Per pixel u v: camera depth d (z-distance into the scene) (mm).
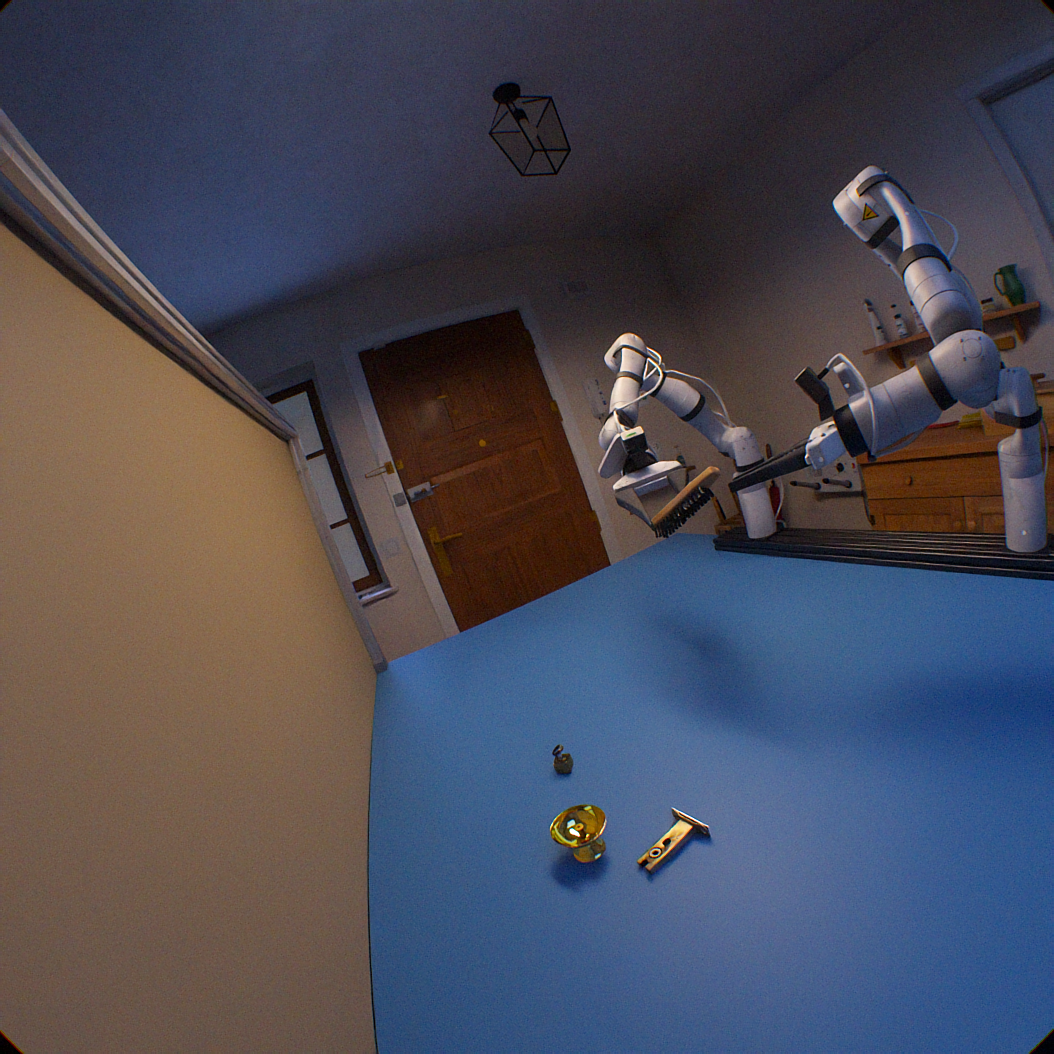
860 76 809
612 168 1627
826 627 693
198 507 499
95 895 102
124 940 98
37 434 194
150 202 791
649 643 954
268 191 1061
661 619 1052
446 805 618
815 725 486
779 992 179
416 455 2076
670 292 2509
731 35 772
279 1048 124
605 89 1064
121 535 297
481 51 790
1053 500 702
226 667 423
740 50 846
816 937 214
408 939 354
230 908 203
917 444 1202
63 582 199
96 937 82
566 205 1897
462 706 966
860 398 408
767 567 1078
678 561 1431
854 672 540
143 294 354
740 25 717
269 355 1843
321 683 760
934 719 364
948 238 931
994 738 274
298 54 586
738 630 840
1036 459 402
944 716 357
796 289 1754
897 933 169
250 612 565
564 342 2293
